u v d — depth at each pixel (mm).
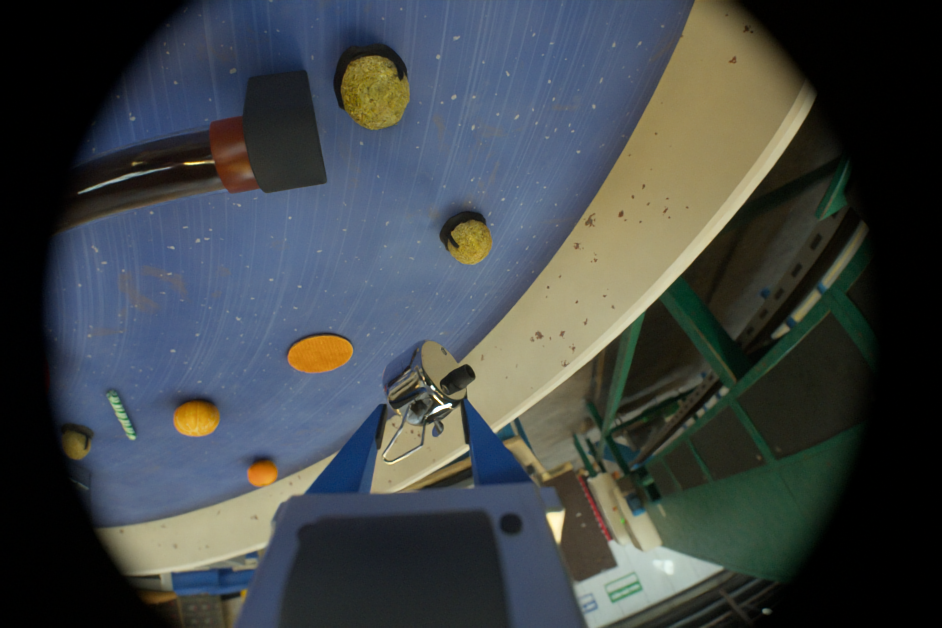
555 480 7780
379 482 743
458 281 469
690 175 342
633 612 13939
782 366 780
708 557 1900
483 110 301
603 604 14449
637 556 14939
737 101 283
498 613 52
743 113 284
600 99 327
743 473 1157
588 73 302
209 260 321
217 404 501
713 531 1668
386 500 100
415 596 54
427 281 449
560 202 419
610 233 432
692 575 13919
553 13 253
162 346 379
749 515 1214
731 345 1050
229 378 465
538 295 531
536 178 379
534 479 2358
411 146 306
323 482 137
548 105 316
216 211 288
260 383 497
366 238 367
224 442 593
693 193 346
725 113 296
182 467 615
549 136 343
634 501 3078
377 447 175
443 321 530
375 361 552
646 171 377
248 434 599
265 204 300
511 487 104
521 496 101
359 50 229
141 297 322
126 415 440
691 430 1476
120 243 273
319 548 61
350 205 331
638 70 312
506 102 302
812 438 749
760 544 1189
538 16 252
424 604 53
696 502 1767
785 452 880
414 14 228
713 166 322
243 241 320
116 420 447
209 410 471
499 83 286
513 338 575
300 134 194
